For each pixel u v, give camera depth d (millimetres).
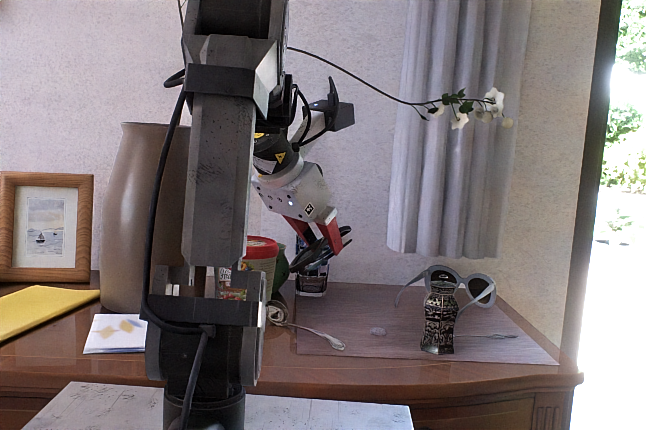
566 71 1356
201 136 520
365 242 1389
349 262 1394
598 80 1552
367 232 1386
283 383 835
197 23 562
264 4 570
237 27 573
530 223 1399
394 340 1019
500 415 934
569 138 1377
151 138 1038
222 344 495
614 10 1530
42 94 1315
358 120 1351
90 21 1299
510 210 1393
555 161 1382
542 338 1078
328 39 1325
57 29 1299
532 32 1341
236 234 516
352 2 1317
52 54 1305
